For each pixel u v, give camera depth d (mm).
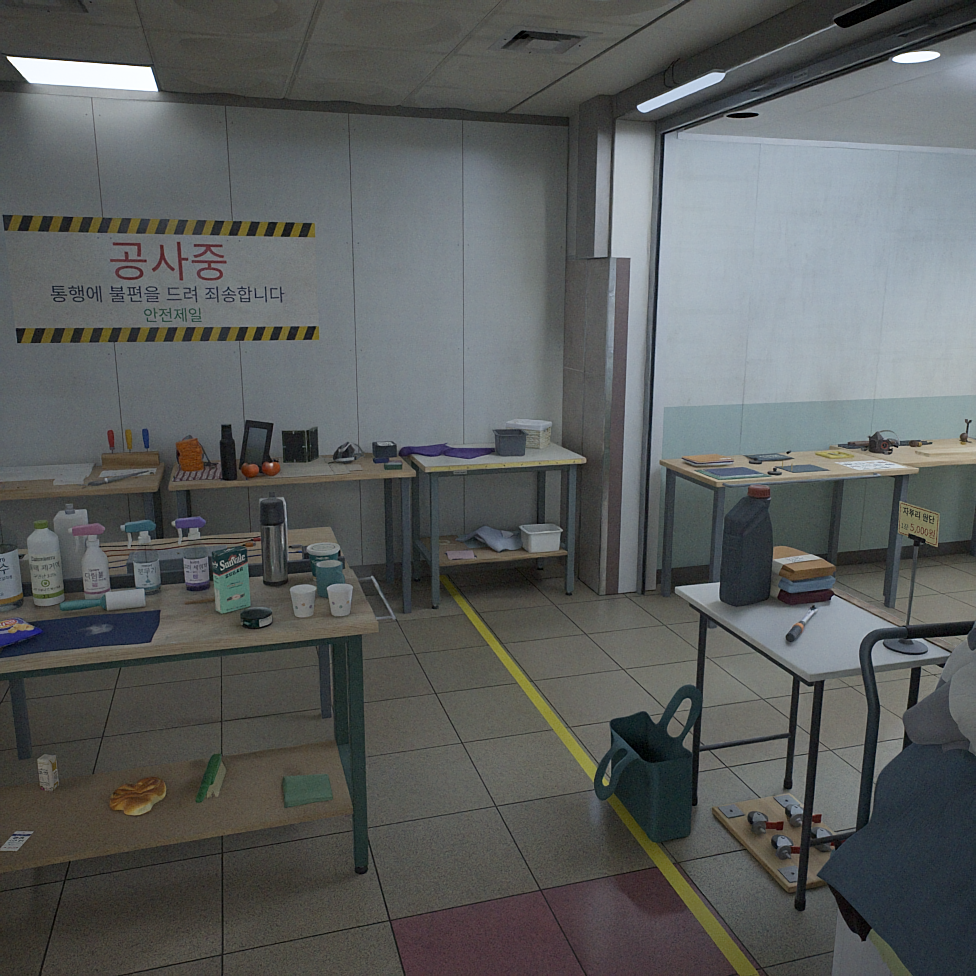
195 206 4552
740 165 4802
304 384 4898
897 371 5380
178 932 2381
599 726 3503
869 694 1910
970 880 1574
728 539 2664
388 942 2345
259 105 4536
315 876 2606
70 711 3619
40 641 2282
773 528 5361
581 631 4476
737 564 2654
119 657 2240
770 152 4836
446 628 4510
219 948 2323
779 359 5126
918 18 2833
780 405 5193
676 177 4711
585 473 5088
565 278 5204
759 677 3952
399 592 5047
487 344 5151
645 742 3059
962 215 5278
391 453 4897
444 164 4867
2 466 4549
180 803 2587
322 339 4875
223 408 4801
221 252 4633
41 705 3671
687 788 2751
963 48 3036
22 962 2277
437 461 4692
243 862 2669
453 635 4419
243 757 2840
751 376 5096
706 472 4507
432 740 3390
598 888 2557
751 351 5062
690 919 2434
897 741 3398
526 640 4358
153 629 2362
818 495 5405
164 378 4683
